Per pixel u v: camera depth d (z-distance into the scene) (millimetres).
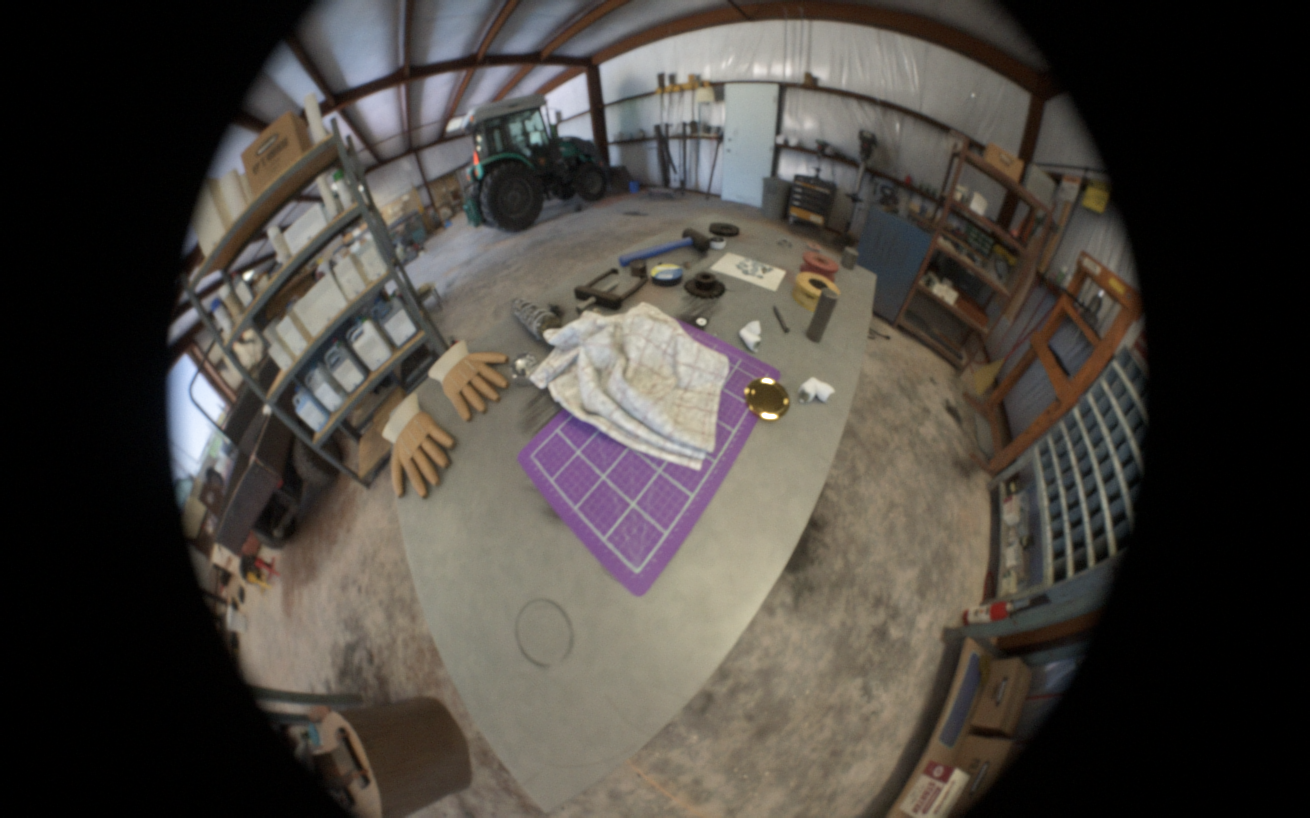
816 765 312
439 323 2306
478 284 2789
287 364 459
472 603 199
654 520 264
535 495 287
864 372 1498
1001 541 493
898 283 1566
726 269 609
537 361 437
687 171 4756
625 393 309
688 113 3786
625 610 209
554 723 130
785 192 3264
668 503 275
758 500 271
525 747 106
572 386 381
